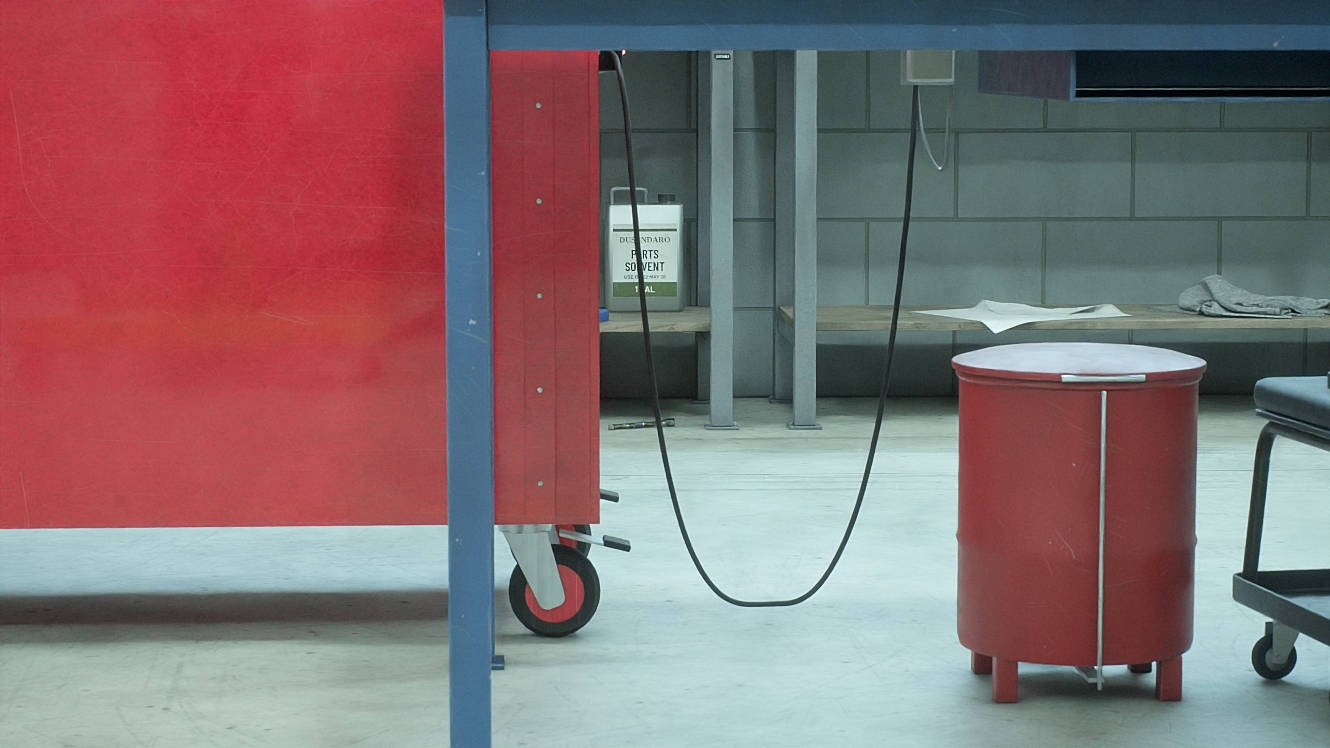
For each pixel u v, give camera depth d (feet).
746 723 11.497
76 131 12.632
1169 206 22.226
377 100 12.685
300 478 12.844
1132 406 11.594
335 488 12.857
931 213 22.137
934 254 22.171
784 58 21.643
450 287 10.258
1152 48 10.332
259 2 12.614
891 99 22.029
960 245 22.174
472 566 10.368
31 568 14.941
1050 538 11.654
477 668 10.408
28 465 12.776
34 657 12.754
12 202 12.650
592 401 12.871
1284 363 22.402
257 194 12.702
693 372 22.172
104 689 12.115
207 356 12.765
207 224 12.704
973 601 11.937
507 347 12.830
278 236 12.726
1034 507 11.667
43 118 12.619
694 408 21.572
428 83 12.689
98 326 12.727
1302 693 12.025
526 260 12.790
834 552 15.400
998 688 11.831
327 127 12.686
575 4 10.210
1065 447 11.600
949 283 22.201
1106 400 11.568
